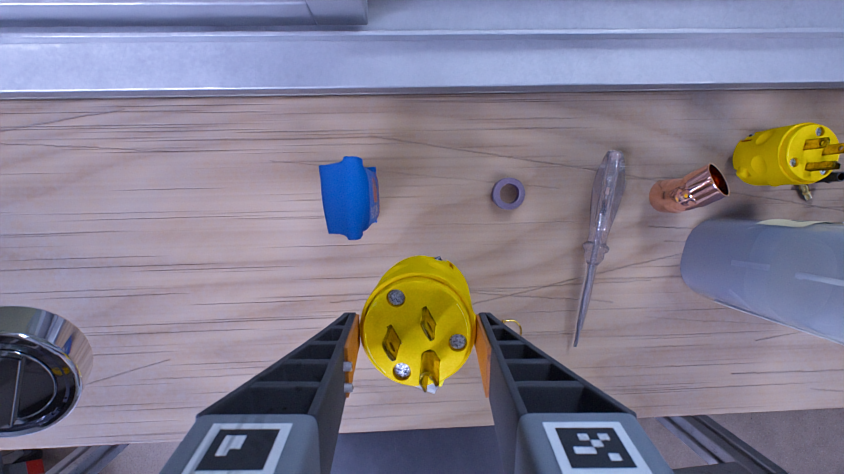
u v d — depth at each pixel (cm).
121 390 35.2
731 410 38.1
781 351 37.9
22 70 31.3
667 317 37.1
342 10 29.2
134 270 34.5
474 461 121.5
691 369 37.6
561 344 36.8
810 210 37.0
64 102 33.3
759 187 36.6
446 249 35.7
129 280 34.6
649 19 33.2
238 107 34.0
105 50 31.4
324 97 34.3
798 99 36.2
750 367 37.9
